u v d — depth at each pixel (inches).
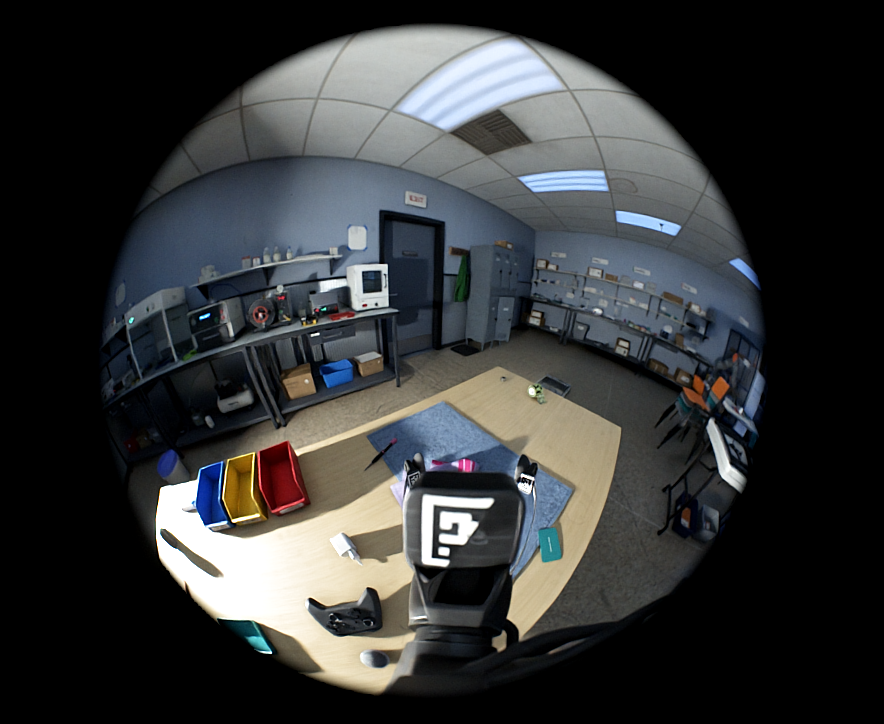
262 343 45.22
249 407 52.47
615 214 63.10
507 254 108.44
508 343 146.55
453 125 34.26
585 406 72.47
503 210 118.94
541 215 111.66
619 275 106.59
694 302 52.08
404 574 9.27
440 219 93.08
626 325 98.21
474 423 26.29
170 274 22.01
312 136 29.05
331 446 21.07
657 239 58.13
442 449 21.88
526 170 57.01
